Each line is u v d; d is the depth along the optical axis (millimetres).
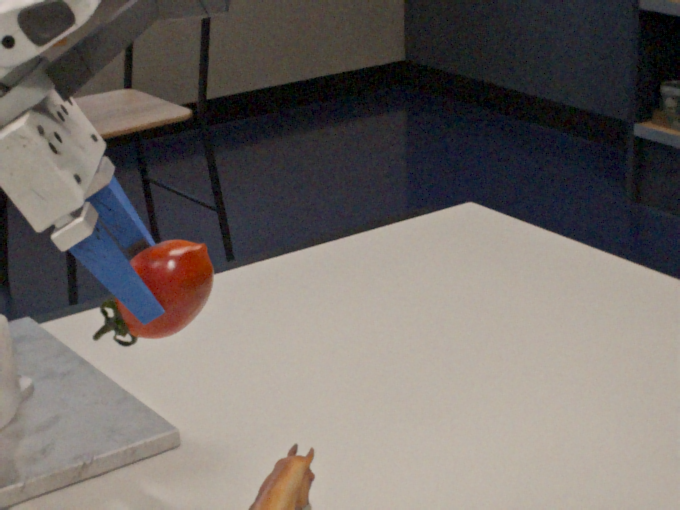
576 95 4579
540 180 4201
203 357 1423
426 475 1188
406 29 5249
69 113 889
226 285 1603
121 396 1305
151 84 4691
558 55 4605
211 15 817
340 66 5134
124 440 1224
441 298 1548
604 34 4409
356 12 5108
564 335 1446
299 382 1362
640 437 1238
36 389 1324
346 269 1638
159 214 4015
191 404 1325
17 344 1422
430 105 5047
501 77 4867
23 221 3995
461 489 1165
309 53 5036
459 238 1723
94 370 1359
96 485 1188
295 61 5010
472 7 4906
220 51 4814
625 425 1260
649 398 1308
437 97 5149
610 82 4437
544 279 1590
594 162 4352
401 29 5253
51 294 3473
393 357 1409
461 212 1813
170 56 4704
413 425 1273
